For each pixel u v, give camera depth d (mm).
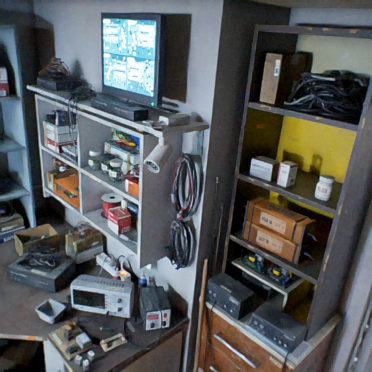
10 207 2553
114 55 1555
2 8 2216
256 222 1641
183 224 1655
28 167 2302
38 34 2361
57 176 2235
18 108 2188
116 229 1825
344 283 1669
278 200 1841
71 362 1582
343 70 1474
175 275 1877
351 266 1652
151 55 1388
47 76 2028
